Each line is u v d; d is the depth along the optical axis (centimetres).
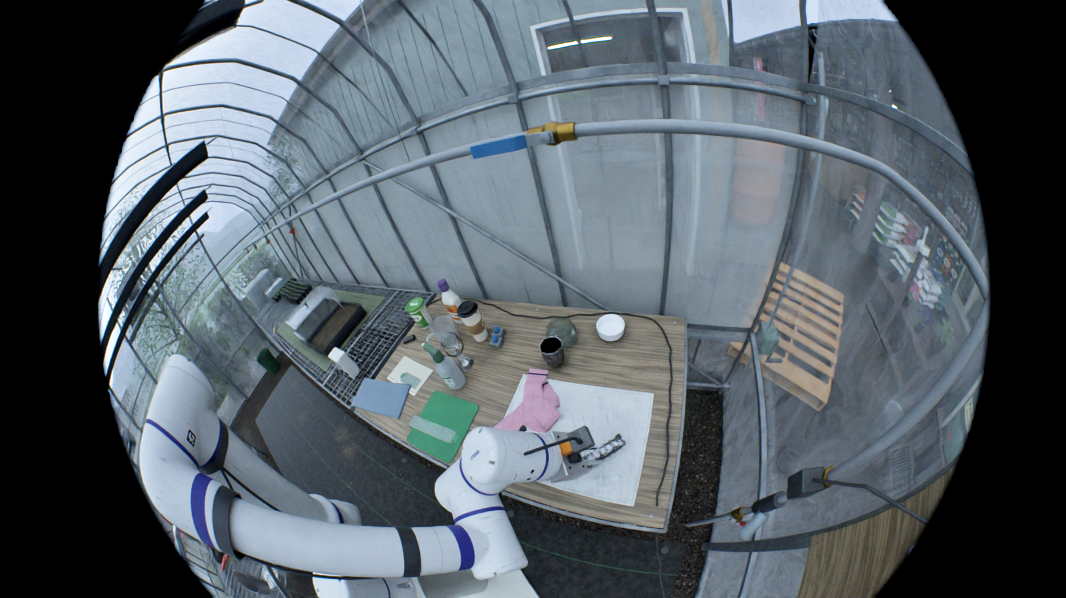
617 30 367.3
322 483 127.9
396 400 91.9
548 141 30.5
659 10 93.7
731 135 23.8
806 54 27.9
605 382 83.2
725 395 134.7
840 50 169.4
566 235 234.9
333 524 20.9
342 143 234.5
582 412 77.1
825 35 74.4
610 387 81.5
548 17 117.0
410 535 26.6
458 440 76.6
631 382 81.0
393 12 121.7
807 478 22.3
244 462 20.4
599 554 89.5
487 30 131.1
